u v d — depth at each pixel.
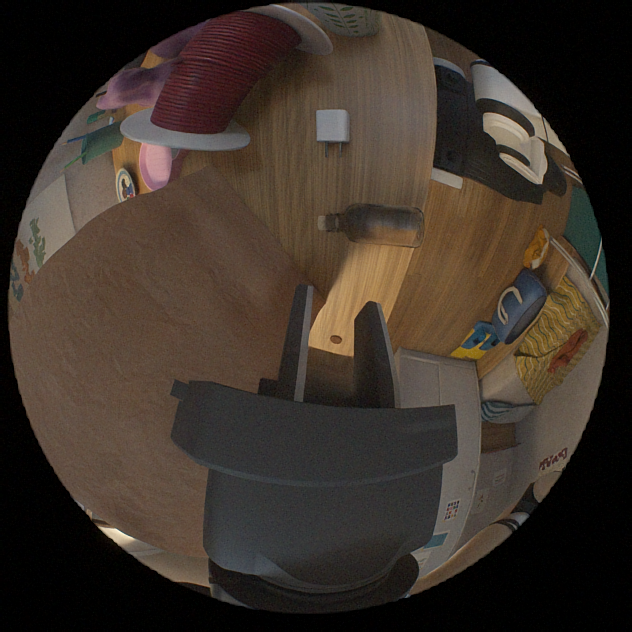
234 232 0.182
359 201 0.166
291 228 0.213
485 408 0.946
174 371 0.104
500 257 0.631
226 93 0.060
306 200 0.183
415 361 1.324
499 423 1.030
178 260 0.128
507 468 0.631
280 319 0.208
